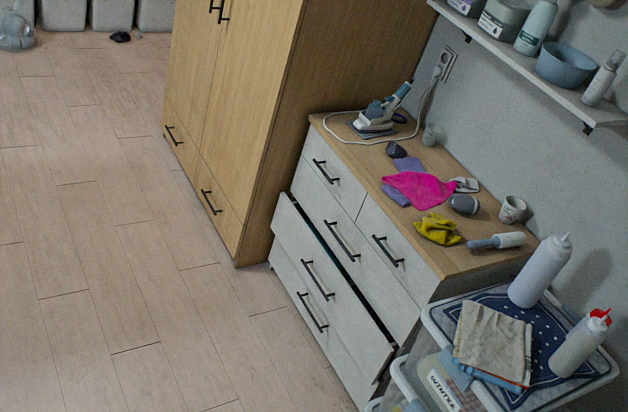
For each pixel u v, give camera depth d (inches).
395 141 83.47
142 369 82.33
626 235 64.63
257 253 101.16
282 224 91.98
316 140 83.36
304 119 84.75
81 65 137.86
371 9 76.99
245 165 90.56
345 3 74.31
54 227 98.02
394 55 84.75
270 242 100.82
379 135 83.19
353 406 86.34
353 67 82.47
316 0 71.90
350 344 79.98
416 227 69.12
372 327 75.09
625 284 65.48
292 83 79.06
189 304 92.92
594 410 70.92
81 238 97.67
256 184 89.28
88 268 93.32
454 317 63.05
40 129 116.39
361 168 76.08
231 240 98.99
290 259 94.55
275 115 81.59
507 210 73.44
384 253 73.50
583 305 70.28
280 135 84.60
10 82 125.79
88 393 77.73
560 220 71.39
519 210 72.63
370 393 80.24
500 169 78.07
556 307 69.31
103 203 105.14
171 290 94.13
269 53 79.61
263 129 83.97
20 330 82.19
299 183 88.97
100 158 114.26
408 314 71.09
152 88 137.96
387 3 77.60
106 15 149.88
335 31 76.58
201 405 80.46
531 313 66.61
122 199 107.13
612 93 63.83
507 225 74.56
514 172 76.21
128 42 151.75
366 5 76.14
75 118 121.90
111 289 91.35
